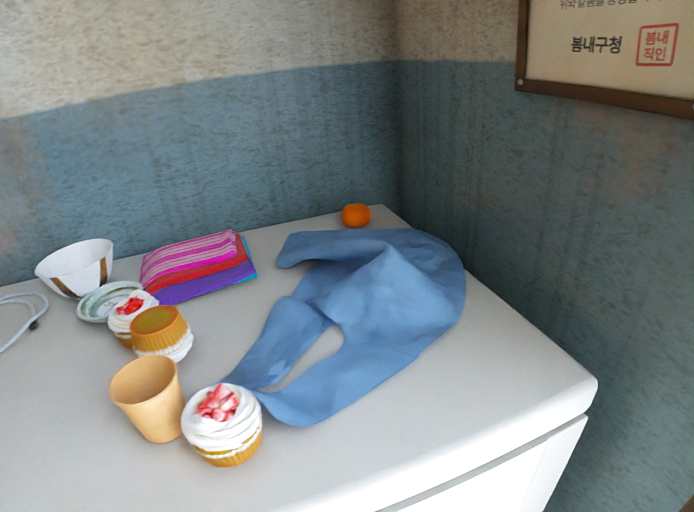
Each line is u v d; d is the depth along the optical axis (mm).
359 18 680
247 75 660
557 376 354
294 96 706
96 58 559
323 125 750
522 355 385
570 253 444
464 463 308
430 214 766
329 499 271
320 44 679
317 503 268
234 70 649
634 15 288
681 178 294
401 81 745
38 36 513
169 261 566
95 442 314
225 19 605
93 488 273
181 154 680
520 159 490
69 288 485
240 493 274
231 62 641
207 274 548
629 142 335
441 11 561
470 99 557
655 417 361
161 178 685
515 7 422
